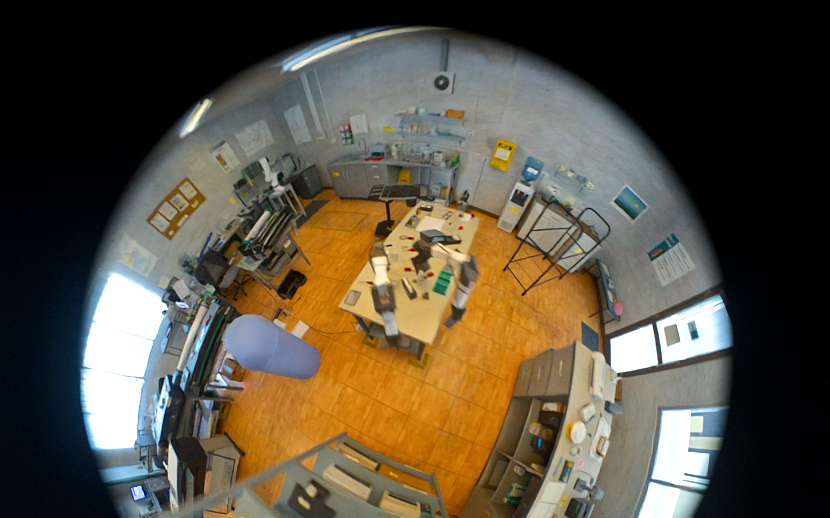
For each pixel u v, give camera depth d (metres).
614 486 0.777
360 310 1.074
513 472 1.118
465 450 1.564
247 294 2.160
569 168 0.890
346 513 0.673
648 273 0.832
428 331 1.027
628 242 1.041
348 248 2.241
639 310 1.056
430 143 1.493
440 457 1.558
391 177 2.046
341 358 1.829
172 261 1.064
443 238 1.065
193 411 1.652
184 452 0.766
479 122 0.936
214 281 1.648
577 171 0.848
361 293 1.106
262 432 1.627
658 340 0.739
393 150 1.654
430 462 1.548
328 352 1.850
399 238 1.234
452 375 1.755
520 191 1.568
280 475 1.498
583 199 1.130
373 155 1.734
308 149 1.796
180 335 1.690
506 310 1.925
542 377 1.190
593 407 0.721
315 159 2.065
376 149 1.613
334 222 2.458
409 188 1.602
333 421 1.668
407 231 1.257
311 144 1.680
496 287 2.009
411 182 2.257
